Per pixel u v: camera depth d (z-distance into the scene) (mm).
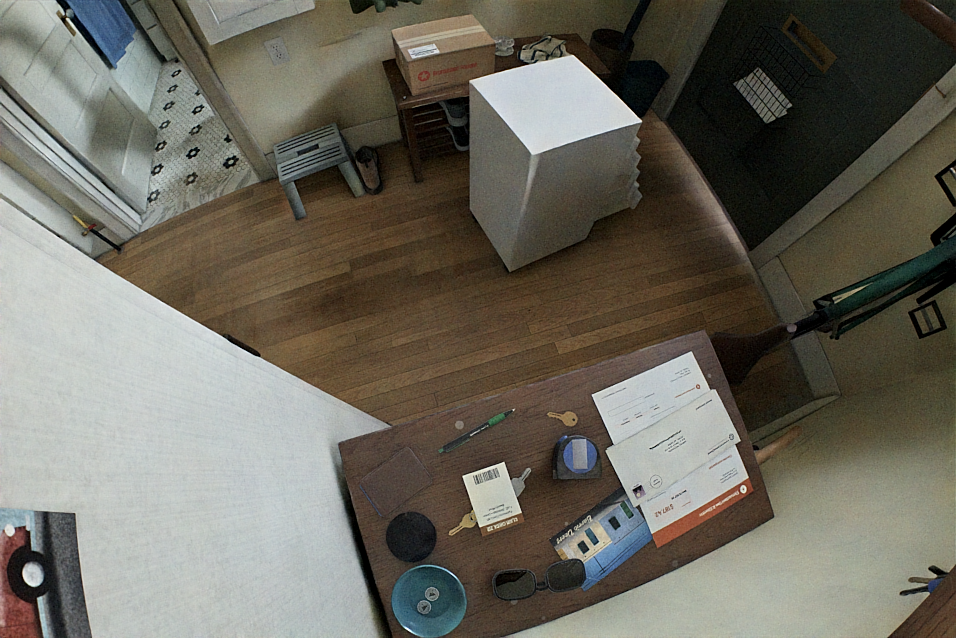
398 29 1145
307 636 336
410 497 567
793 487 655
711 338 826
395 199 1650
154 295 1540
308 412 565
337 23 1100
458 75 1208
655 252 1589
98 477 172
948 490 313
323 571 433
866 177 895
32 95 843
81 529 148
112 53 1409
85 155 1199
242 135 1397
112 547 165
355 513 569
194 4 744
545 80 971
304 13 1019
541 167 956
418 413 1410
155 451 230
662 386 617
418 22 1193
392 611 530
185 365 294
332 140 1454
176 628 187
